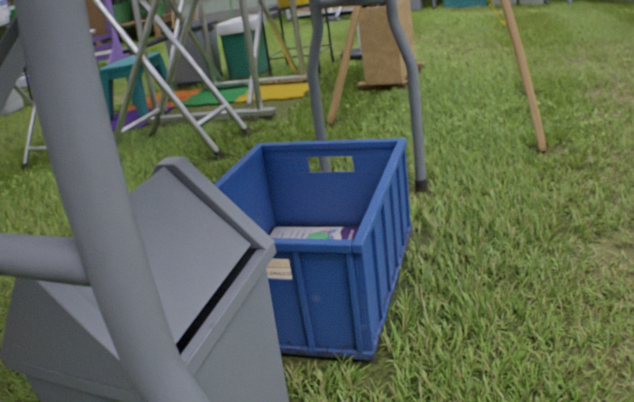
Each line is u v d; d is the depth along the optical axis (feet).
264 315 1.949
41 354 1.394
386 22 6.768
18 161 6.551
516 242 3.276
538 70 7.205
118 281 0.630
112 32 13.427
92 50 0.562
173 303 1.540
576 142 4.580
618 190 3.750
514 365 2.364
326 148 3.527
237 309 1.702
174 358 0.712
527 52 8.574
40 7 0.498
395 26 3.733
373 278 2.603
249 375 1.826
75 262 0.650
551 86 6.546
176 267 1.637
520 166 4.207
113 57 13.552
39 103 0.546
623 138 4.632
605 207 3.472
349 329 2.510
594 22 11.186
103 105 0.585
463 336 2.503
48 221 4.687
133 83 5.392
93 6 13.343
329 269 2.398
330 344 2.582
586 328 2.400
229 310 1.650
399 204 3.270
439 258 3.297
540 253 3.159
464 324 2.594
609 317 2.475
